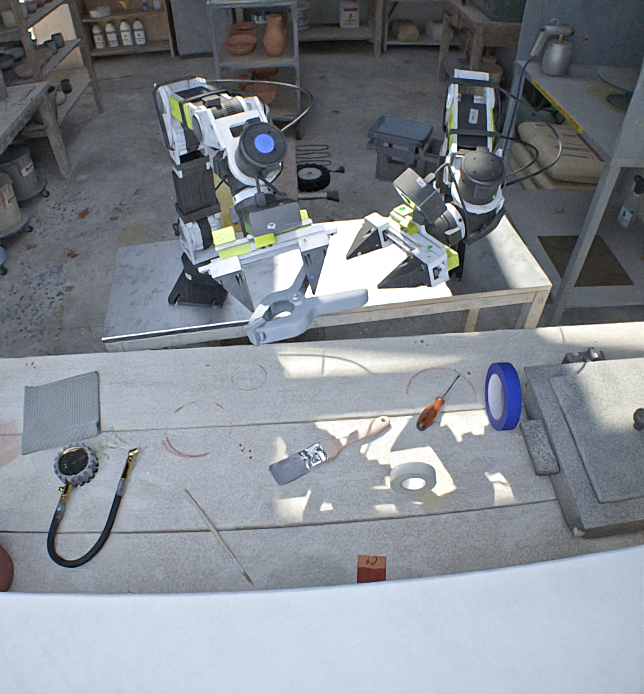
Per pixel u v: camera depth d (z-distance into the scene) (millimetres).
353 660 416
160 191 3121
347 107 3953
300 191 3097
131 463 845
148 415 925
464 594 454
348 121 3774
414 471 771
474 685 400
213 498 818
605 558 471
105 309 2414
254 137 637
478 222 757
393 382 979
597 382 860
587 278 2202
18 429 898
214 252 1141
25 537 760
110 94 4277
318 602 451
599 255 2316
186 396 955
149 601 447
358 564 742
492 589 456
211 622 437
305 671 410
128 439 890
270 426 912
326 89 4215
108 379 980
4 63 3054
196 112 702
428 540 772
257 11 4660
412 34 4814
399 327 2333
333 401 949
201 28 4610
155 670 406
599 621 431
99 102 3924
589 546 756
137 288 1192
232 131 723
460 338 1054
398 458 870
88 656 411
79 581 718
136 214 2954
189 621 437
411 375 990
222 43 3435
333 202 3014
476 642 424
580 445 777
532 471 849
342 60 4736
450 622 437
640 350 1032
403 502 815
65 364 1005
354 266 1242
